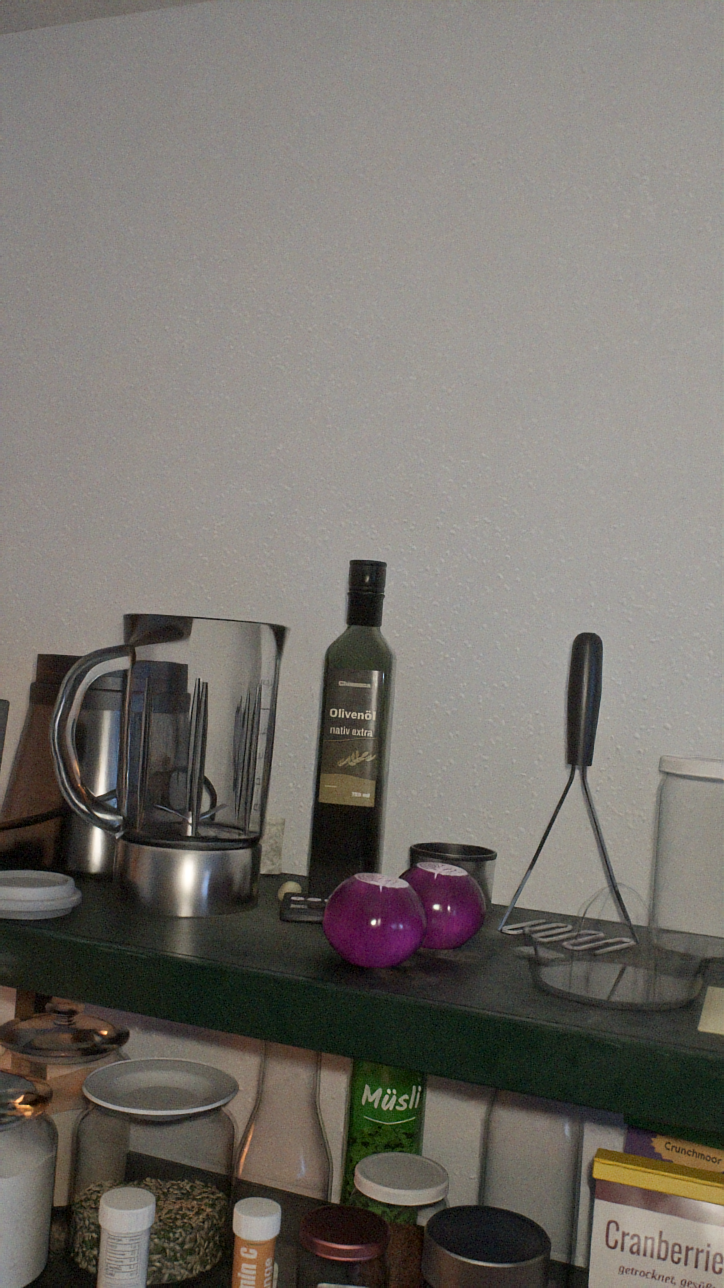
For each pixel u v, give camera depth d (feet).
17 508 4.468
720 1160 3.085
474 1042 2.490
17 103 4.542
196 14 4.260
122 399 4.313
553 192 3.745
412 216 3.920
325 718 3.492
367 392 3.955
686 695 3.533
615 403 3.646
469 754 3.775
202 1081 3.533
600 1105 2.388
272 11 4.145
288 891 3.412
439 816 3.804
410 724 3.853
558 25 3.760
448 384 3.850
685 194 3.592
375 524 3.926
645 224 3.633
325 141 4.049
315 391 4.026
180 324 4.234
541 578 3.711
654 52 3.643
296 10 4.110
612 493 3.639
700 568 3.533
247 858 3.267
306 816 3.977
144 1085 3.532
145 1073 3.568
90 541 4.341
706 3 3.591
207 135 4.223
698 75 3.591
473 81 3.859
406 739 3.856
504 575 3.755
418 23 3.938
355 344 3.978
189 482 4.195
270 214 4.117
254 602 4.081
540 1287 2.794
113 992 2.822
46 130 4.487
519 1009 2.538
